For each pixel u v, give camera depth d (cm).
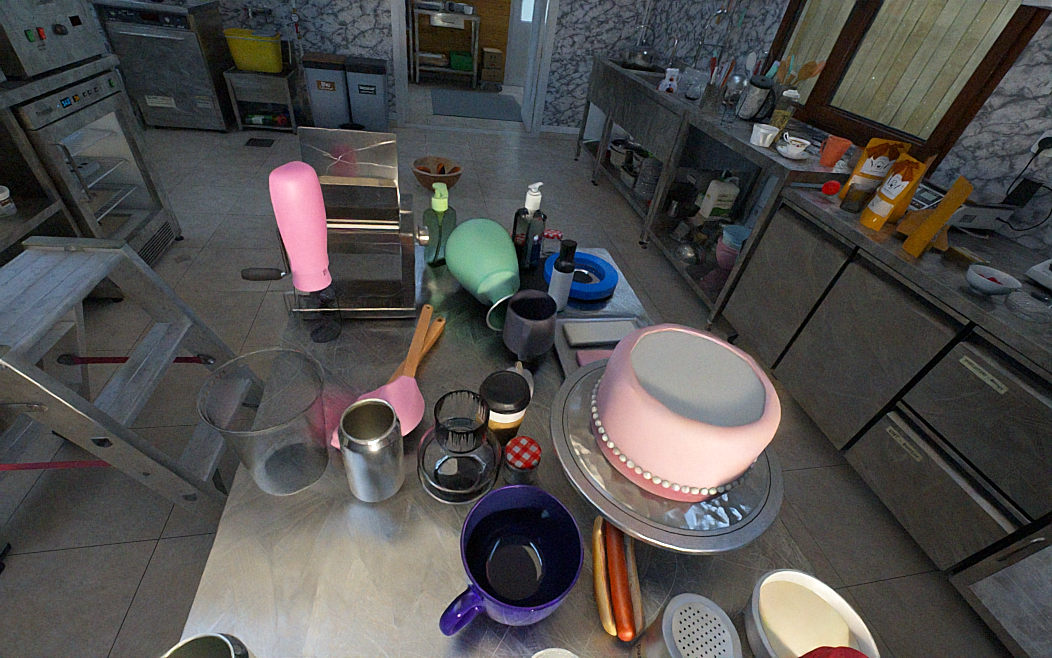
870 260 153.7
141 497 136.2
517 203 341.8
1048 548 111.6
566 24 419.7
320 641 41.0
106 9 310.4
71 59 169.5
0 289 92.2
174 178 302.7
